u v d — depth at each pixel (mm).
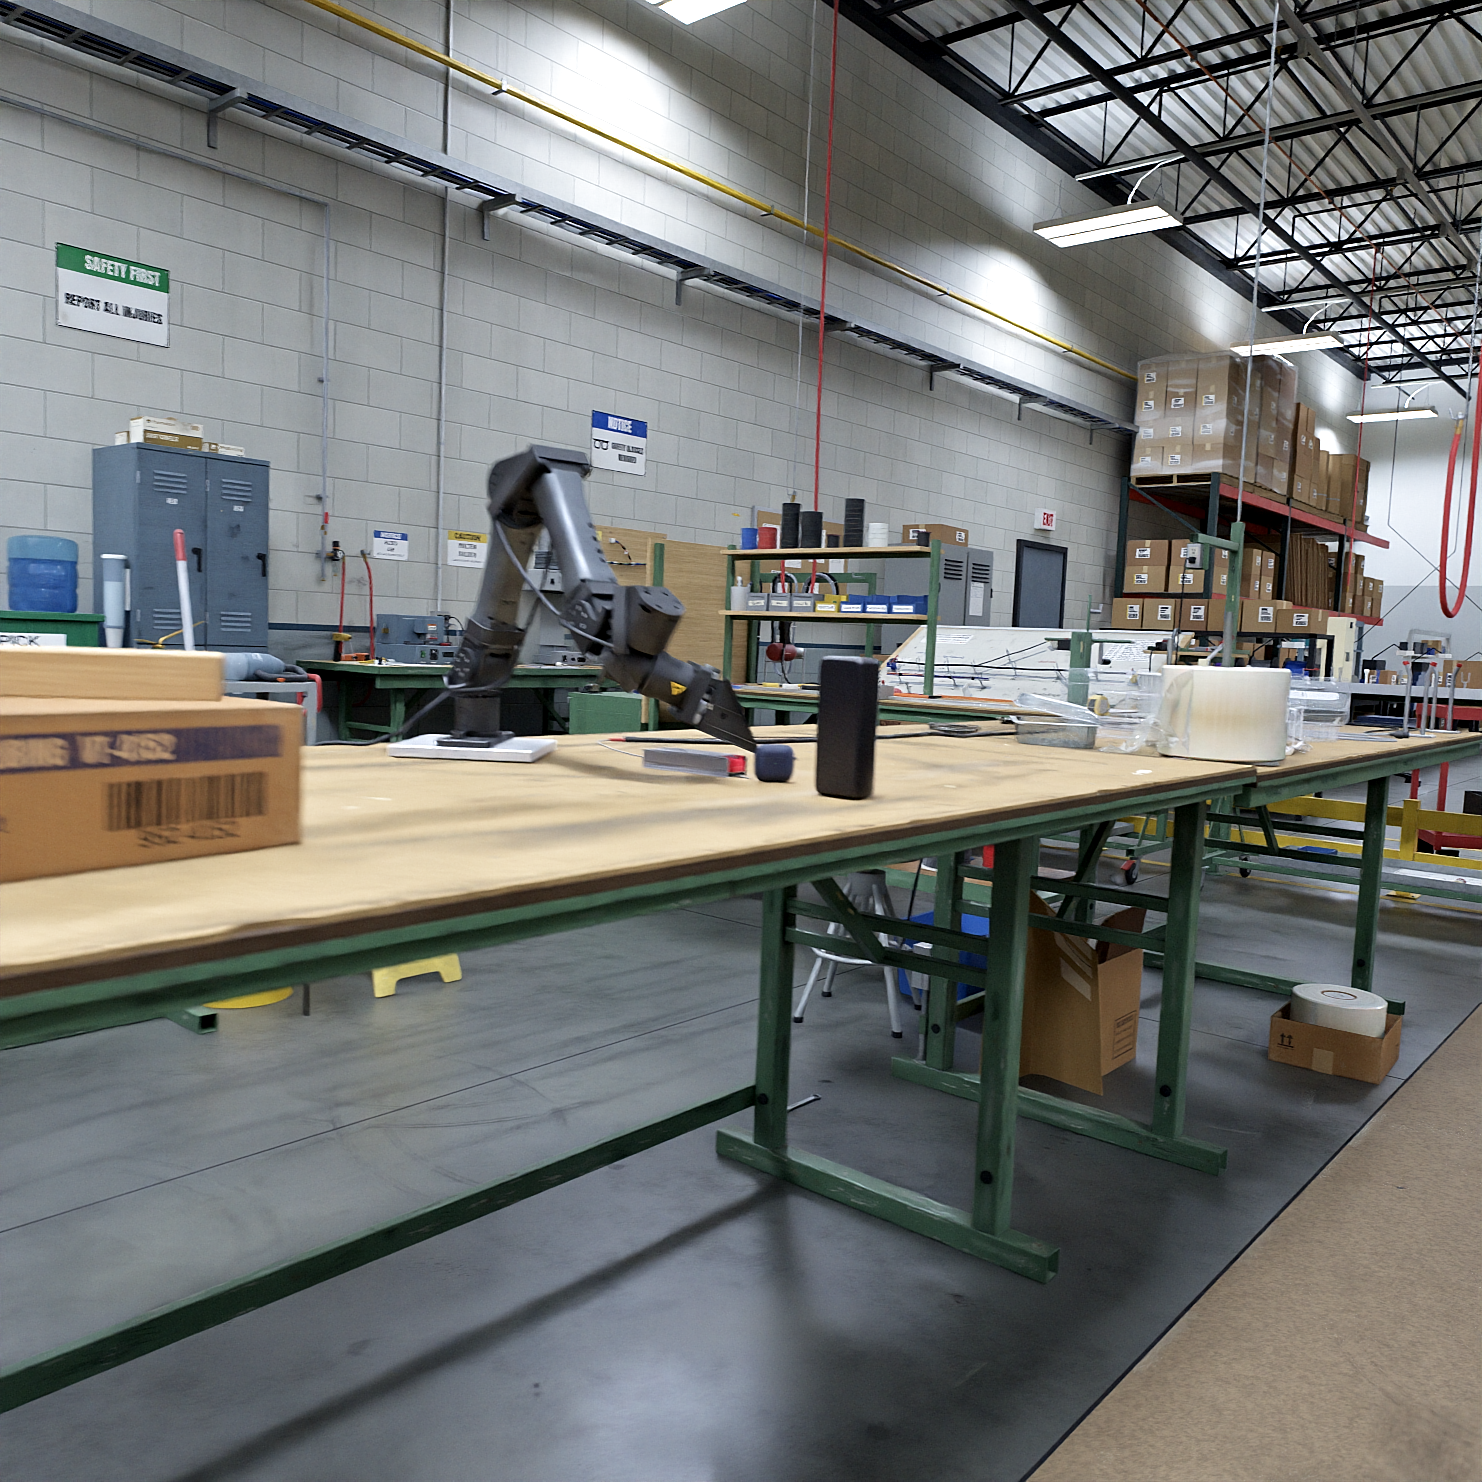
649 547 5022
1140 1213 2352
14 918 731
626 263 7966
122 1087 2774
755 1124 2475
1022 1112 2814
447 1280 2010
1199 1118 2848
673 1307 1957
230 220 5984
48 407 5441
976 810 1393
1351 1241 2262
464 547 7192
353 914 787
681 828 1176
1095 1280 2094
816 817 1286
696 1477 1563
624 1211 2275
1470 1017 3743
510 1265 2066
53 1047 3011
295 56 6162
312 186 6289
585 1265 2076
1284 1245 2236
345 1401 1687
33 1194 2249
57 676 955
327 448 6478
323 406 6401
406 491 6865
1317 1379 1822
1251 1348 1897
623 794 1409
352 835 1064
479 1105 2753
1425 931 4955
